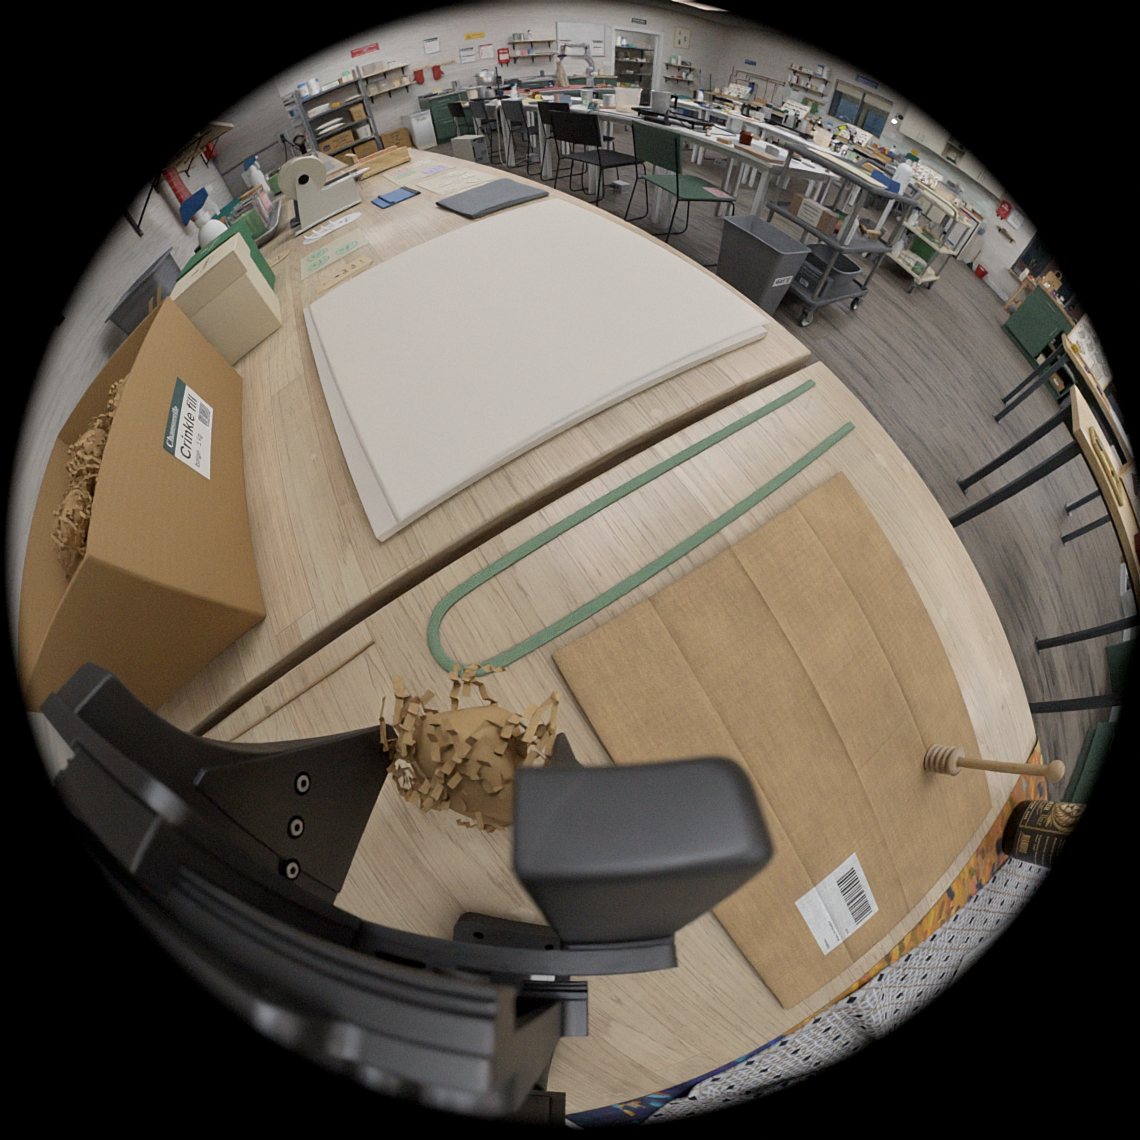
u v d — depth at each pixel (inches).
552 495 9.45
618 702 7.24
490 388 9.44
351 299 11.47
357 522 8.71
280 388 10.51
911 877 5.16
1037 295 45.95
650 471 8.87
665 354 9.75
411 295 11.16
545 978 4.96
